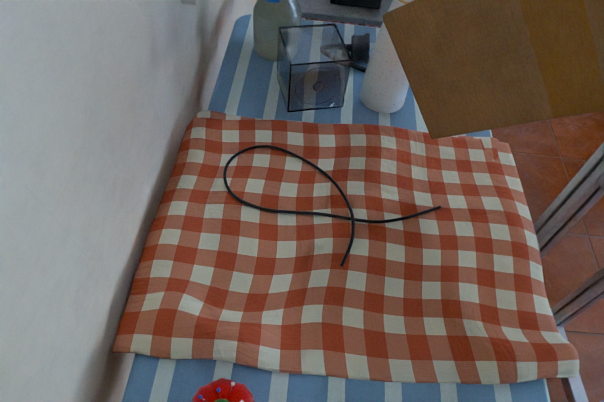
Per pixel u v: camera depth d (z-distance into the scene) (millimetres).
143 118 450
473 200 524
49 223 296
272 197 508
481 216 510
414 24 448
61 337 328
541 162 1802
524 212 521
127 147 417
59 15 279
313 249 472
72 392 353
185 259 453
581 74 373
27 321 281
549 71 389
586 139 1903
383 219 500
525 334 428
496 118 451
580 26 352
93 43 328
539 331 432
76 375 358
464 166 555
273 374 398
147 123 463
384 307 439
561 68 381
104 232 386
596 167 718
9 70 238
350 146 561
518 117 434
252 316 423
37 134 271
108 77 360
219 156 538
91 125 341
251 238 475
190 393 383
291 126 573
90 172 348
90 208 355
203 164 525
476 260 477
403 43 469
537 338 424
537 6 364
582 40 357
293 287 445
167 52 500
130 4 385
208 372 395
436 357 414
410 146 567
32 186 272
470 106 462
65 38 290
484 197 526
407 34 460
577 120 1971
